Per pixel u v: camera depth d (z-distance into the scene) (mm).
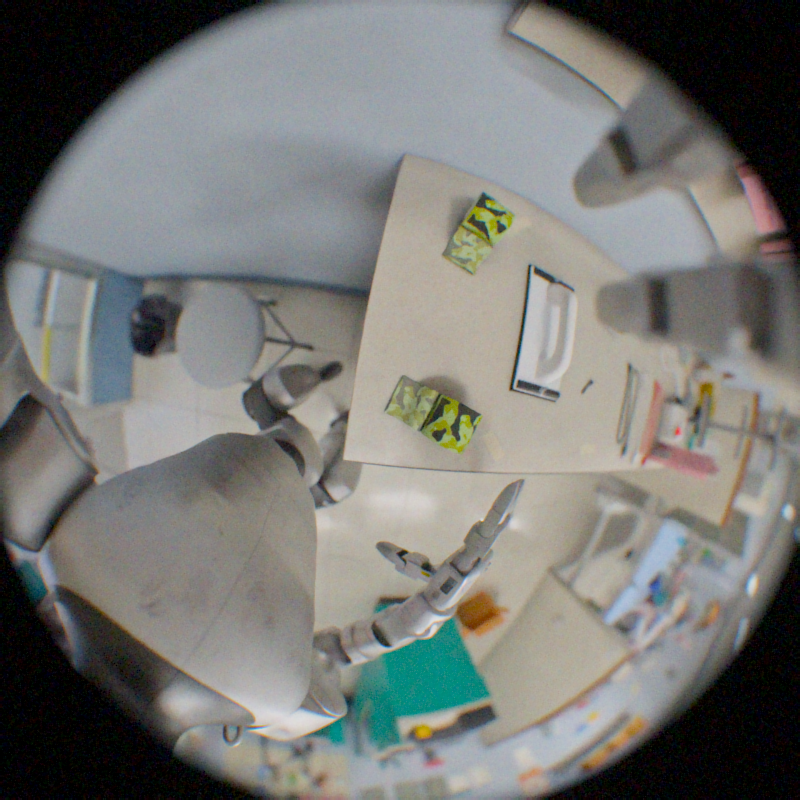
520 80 87
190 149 164
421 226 259
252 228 470
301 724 68
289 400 437
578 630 1063
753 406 392
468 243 257
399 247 259
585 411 348
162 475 104
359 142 221
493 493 1380
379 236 510
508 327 299
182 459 131
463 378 297
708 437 546
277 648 93
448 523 1353
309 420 1122
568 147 151
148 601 50
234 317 558
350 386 1136
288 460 301
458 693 657
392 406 284
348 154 247
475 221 232
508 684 1327
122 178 143
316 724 75
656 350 384
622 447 389
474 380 300
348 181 314
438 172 249
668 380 414
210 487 131
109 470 891
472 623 1439
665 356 398
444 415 250
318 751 749
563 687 827
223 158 211
